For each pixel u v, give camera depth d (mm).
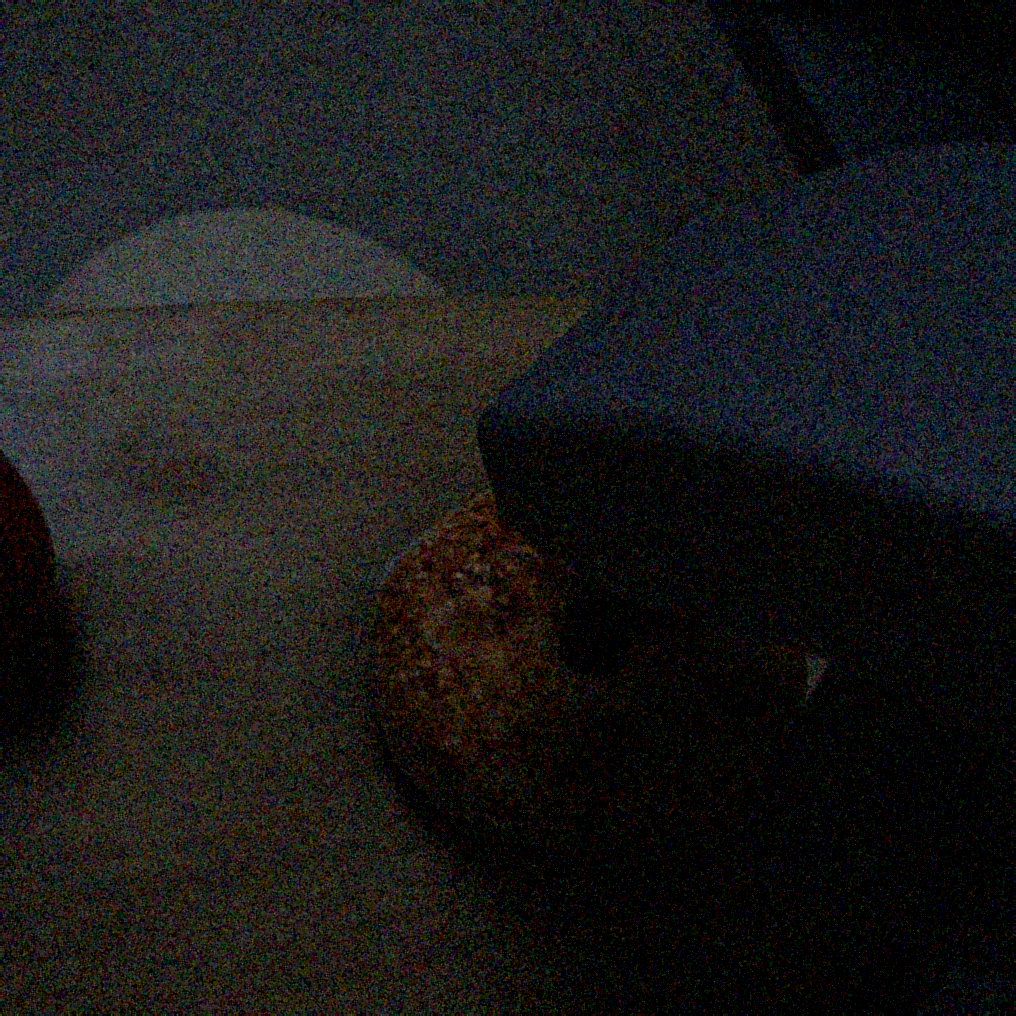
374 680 178
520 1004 172
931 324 83
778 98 1677
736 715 178
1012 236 92
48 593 152
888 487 69
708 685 180
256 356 213
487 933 176
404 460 215
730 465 80
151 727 170
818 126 1686
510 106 1379
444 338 233
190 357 206
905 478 68
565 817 163
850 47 1917
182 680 177
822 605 82
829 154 1654
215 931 158
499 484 121
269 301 221
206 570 188
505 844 186
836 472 72
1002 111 2130
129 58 1167
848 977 198
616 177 1391
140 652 176
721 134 1546
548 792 162
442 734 164
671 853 197
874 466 70
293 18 1309
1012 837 109
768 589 86
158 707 173
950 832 118
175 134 1138
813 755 153
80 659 170
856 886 120
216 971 155
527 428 108
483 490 219
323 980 161
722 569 90
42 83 1098
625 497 97
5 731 159
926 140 1851
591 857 191
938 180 108
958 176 108
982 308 83
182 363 205
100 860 156
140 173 1093
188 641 180
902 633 77
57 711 164
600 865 191
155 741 170
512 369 237
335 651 191
